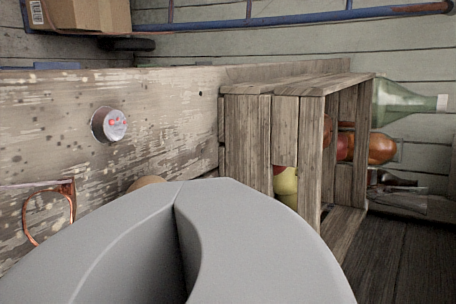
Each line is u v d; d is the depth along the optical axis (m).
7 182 0.262
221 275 0.067
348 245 0.651
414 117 1.180
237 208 0.092
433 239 1.105
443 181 1.183
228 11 1.385
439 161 1.176
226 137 0.496
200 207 0.096
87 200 0.320
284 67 0.698
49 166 0.287
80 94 0.304
